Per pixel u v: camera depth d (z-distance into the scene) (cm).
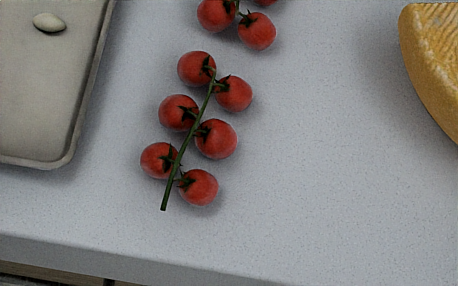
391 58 85.2
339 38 85.8
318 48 85.4
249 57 84.8
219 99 80.8
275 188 80.2
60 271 96.8
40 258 82.5
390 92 83.9
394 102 83.5
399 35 83.5
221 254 77.8
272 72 84.3
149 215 78.9
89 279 97.7
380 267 77.8
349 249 78.3
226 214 79.2
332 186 80.4
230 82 80.6
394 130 82.5
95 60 82.0
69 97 82.5
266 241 78.4
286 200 79.8
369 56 85.2
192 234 78.4
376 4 87.3
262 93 83.5
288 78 84.1
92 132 81.6
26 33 84.7
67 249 78.8
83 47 84.4
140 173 80.3
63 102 82.3
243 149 81.4
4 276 125.6
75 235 78.1
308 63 84.7
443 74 77.5
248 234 78.5
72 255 80.1
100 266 81.6
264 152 81.4
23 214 78.6
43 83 82.9
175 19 86.1
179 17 86.2
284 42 85.5
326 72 84.5
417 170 81.1
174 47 85.0
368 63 84.9
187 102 79.7
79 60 83.9
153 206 79.2
